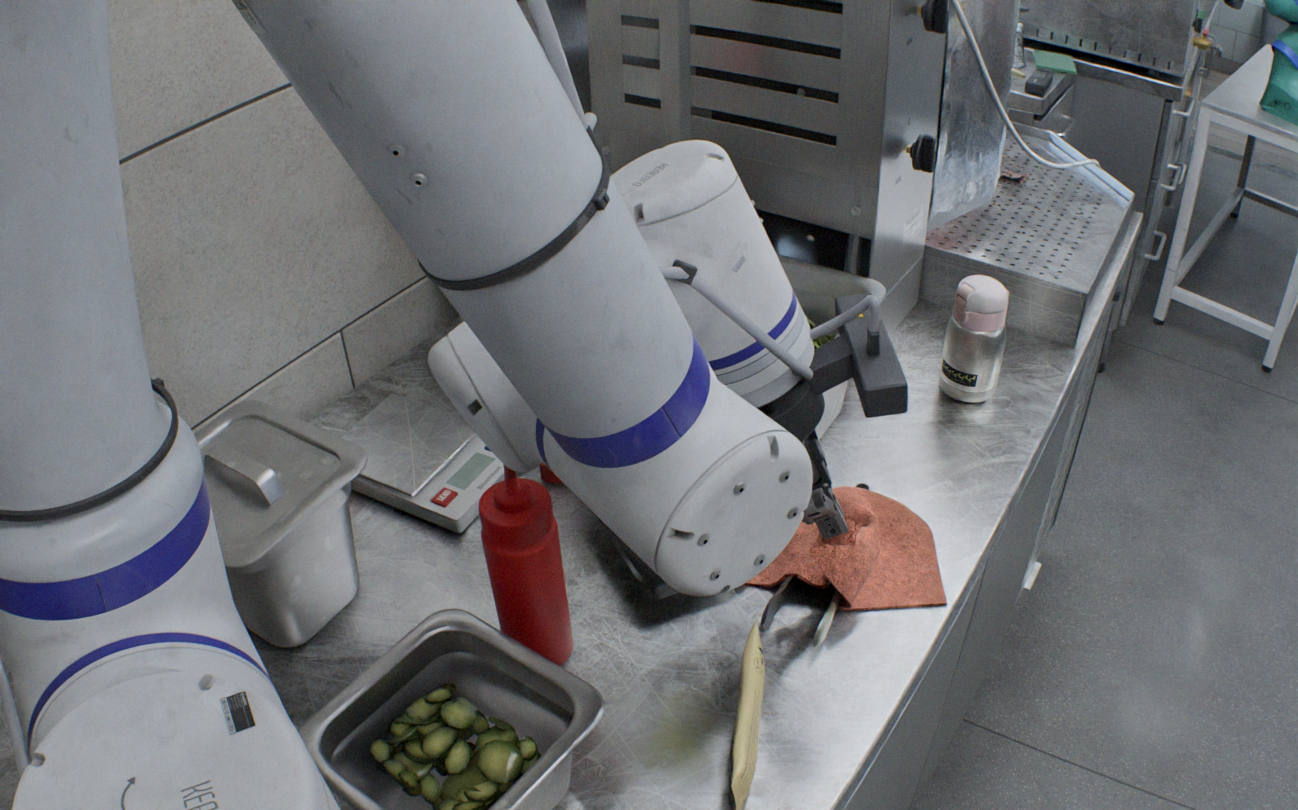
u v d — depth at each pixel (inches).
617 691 30.56
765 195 42.58
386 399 41.62
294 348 40.95
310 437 31.72
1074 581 77.75
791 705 29.96
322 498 29.24
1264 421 94.46
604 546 35.91
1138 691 67.91
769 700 30.15
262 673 19.57
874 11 35.11
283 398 41.28
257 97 34.96
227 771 14.77
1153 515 83.68
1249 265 123.46
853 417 41.84
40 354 14.74
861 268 46.56
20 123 12.78
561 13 48.41
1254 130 90.48
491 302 15.27
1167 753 62.98
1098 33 84.40
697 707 30.00
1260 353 105.21
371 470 37.81
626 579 34.56
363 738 26.14
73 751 14.75
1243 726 63.94
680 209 23.20
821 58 37.50
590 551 35.71
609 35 42.46
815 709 29.79
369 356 45.18
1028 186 55.56
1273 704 65.18
